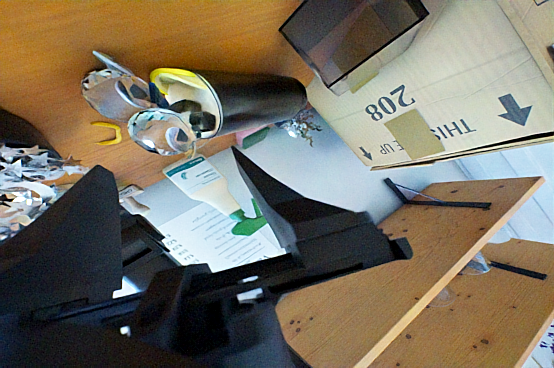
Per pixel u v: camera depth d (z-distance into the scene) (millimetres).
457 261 340
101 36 96
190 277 63
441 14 163
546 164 536
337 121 353
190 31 119
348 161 584
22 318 54
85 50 98
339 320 351
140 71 128
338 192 567
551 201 588
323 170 559
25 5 73
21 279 56
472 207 445
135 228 244
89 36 93
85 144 170
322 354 310
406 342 480
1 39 78
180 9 104
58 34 86
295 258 69
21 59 88
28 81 98
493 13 144
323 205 67
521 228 719
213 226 467
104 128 163
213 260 462
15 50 84
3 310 51
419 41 186
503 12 141
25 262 58
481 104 189
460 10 154
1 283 52
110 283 88
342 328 333
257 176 88
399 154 306
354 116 314
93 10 85
